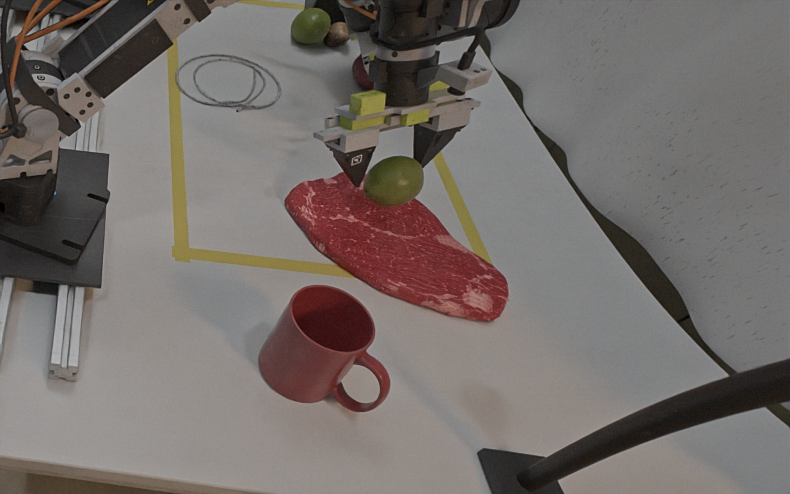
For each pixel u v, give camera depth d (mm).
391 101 715
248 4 1204
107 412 638
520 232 843
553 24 1012
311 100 1012
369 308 745
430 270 766
